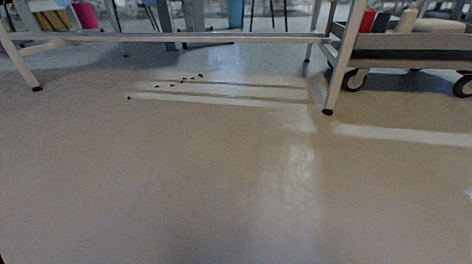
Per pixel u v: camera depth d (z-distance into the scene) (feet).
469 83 2.377
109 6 4.320
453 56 2.411
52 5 7.310
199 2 5.010
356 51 2.793
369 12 2.554
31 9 6.119
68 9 8.318
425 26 2.583
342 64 1.919
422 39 2.148
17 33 4.204
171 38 3.060
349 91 2.766
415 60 2.329
